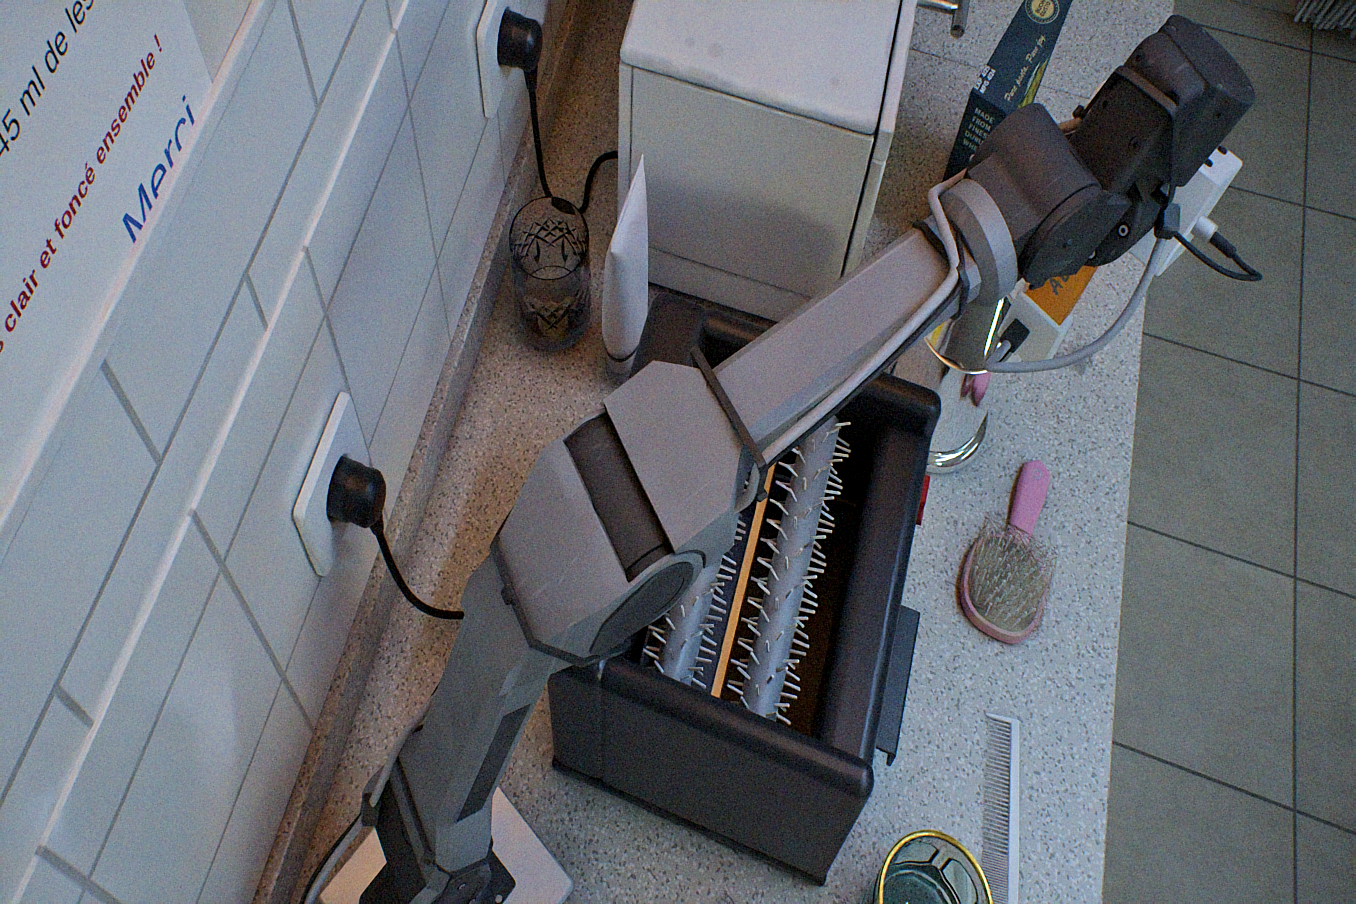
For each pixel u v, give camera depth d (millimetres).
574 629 605
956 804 972
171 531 642
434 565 1034
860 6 966
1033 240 625
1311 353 2248
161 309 586
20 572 523
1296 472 2150
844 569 915
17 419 502
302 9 666
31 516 522
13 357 491
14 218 475
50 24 473
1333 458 2163
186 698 696
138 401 583
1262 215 2368
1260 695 1986
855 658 819
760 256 1070
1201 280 2303
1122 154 644
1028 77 1030
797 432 593
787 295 1099
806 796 795
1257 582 2064
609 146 1222
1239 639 2022
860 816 965
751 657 831
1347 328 2272
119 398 567
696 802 889
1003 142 634
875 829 961
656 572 597
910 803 971
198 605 684
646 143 1006
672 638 827
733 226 1051
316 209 735
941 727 997
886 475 875
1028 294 769
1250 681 1995
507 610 624
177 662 675
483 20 956
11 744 546
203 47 582
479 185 1050
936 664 1018
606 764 900
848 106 925
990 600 1024
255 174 650
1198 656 2007
